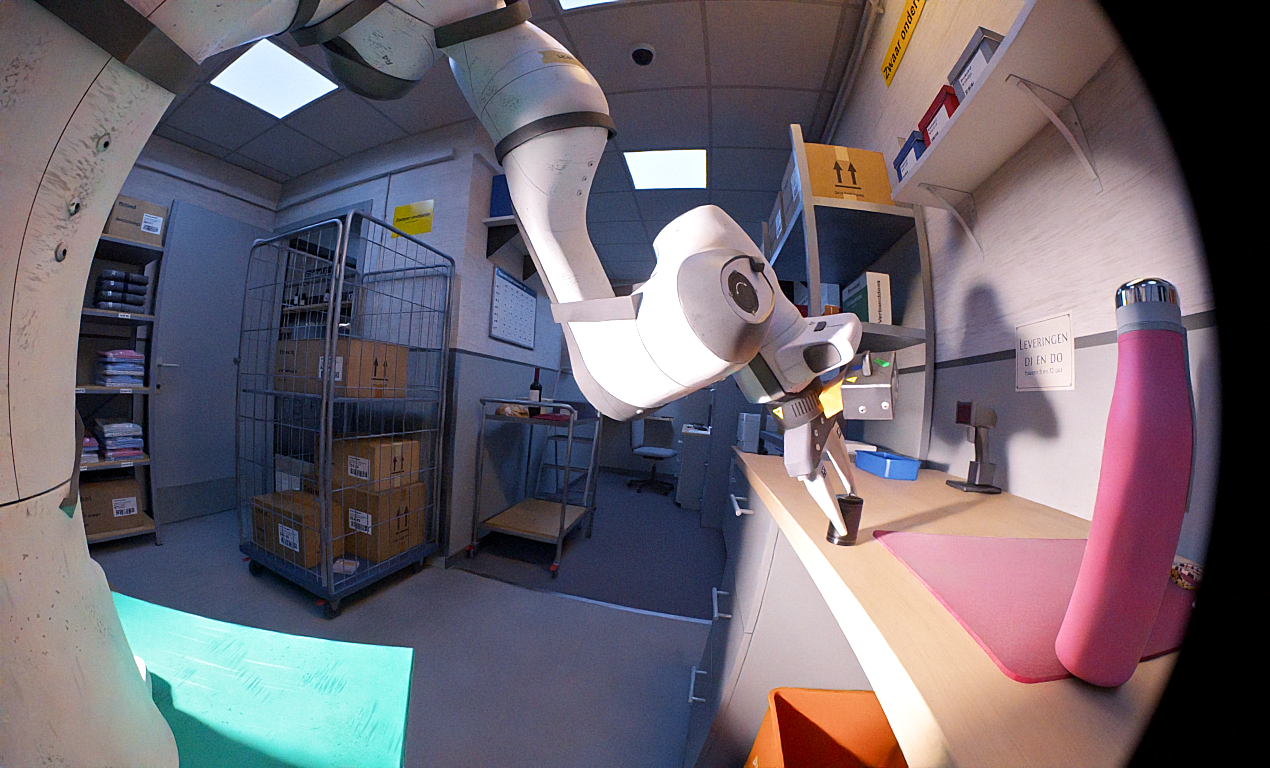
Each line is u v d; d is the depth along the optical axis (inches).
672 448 205.83
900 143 32.22
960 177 20.48
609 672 54.07
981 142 14.99
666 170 98.76
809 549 13.86
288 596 67.92
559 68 10.81
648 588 83.02
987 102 11.17
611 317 12.69
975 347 24.85
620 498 163.25
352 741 6.50
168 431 87.81
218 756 5.12
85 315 59.22
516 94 11.24
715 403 123.98
